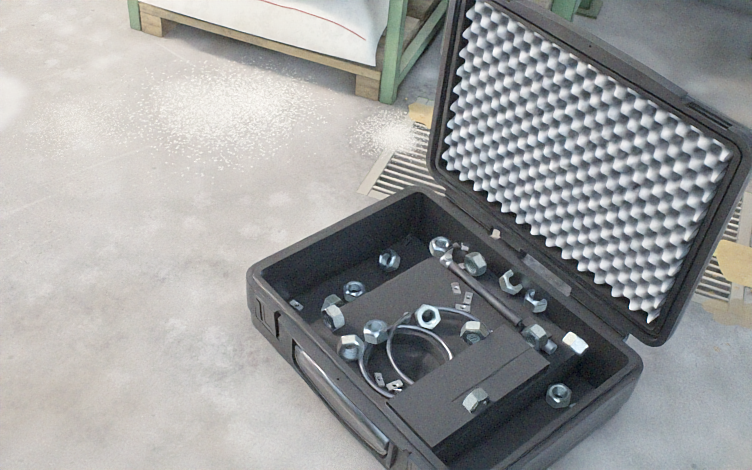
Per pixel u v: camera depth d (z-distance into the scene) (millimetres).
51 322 1153
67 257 1240
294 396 1095
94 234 1277
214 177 1389
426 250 1294
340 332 1103
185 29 1703
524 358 1073
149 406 1069
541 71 1022
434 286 1173
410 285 1171
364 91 1568
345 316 1123
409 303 1148
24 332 1138
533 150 1102
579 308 1114
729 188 880
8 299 1176
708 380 1161
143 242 1272
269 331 1115
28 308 1167
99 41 1650
